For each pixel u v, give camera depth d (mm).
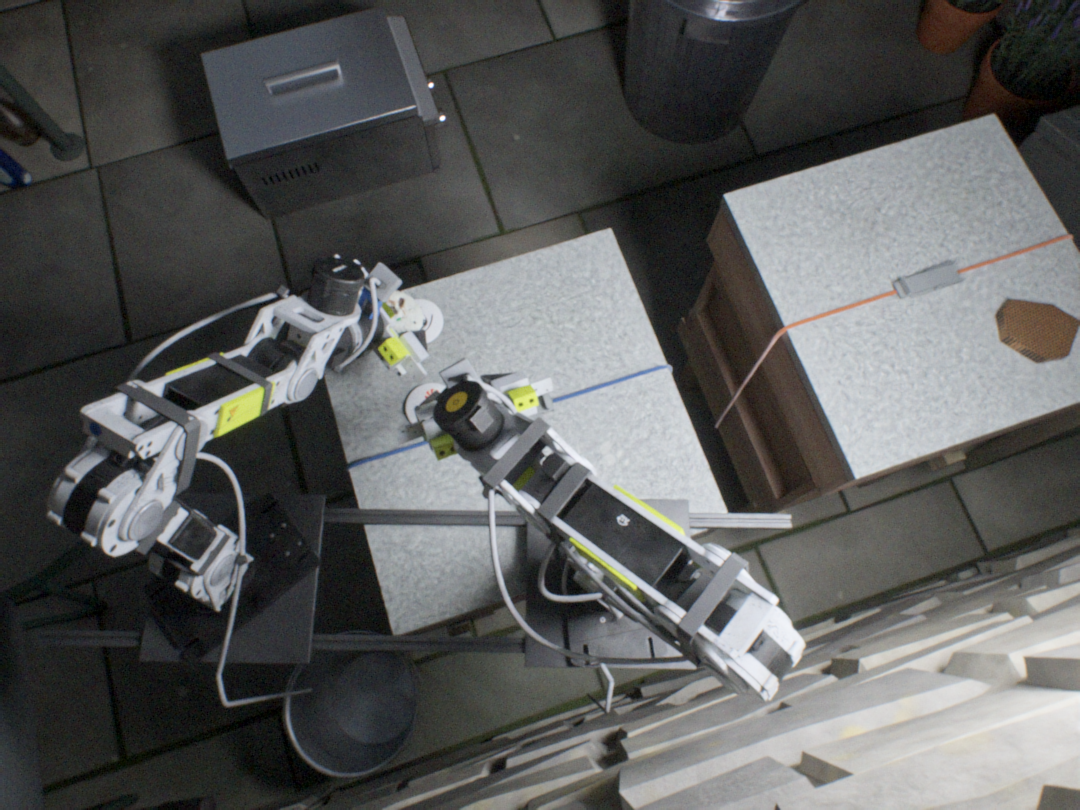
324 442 2048
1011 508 1989
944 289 1229
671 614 675
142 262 2211
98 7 2489
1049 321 1185
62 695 1859
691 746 806
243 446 2045
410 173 2267
